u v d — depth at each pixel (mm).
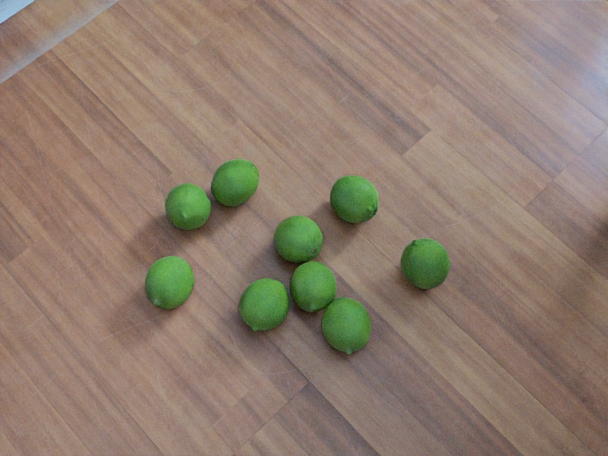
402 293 978
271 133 1070
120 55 1122
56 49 1126
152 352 948
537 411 920
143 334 957
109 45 1129
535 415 918
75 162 1053
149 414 919
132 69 1112
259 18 1148
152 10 1154
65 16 1149
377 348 950
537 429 911
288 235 945
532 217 1019
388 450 902
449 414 918
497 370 939
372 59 1119
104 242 1006
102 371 939
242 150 1060
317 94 1095
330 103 1089
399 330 959
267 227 1014
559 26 1141
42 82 1104
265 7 1156
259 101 1091
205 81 1104
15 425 914
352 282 984
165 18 1148
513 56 1120
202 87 1100
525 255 998
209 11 1153
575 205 1026
